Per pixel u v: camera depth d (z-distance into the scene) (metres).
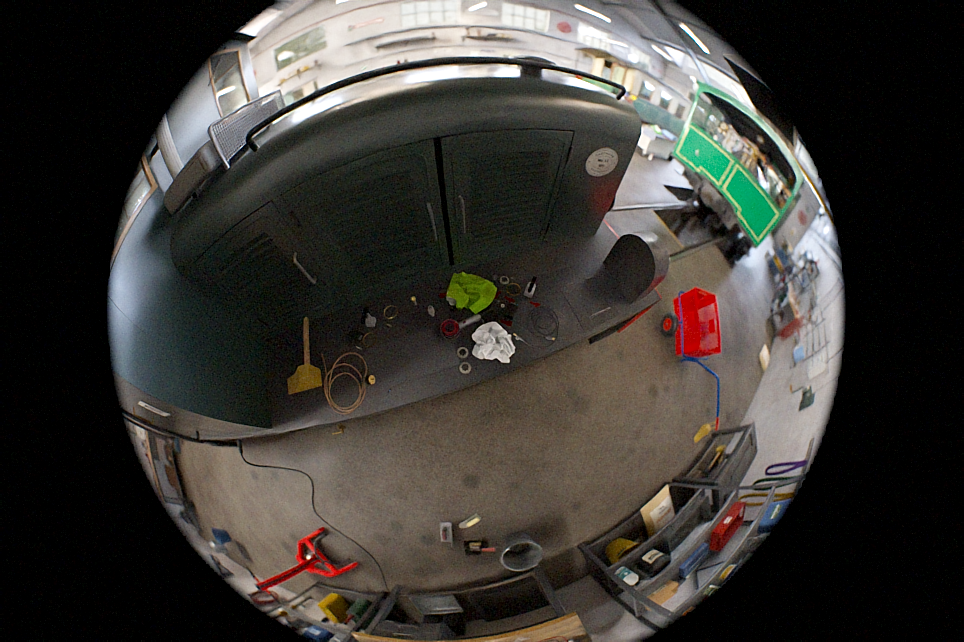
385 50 4.040
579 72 0.417
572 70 0.411
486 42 4.709
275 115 0.273
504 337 0.926
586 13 2.645
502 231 0.965
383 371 0.876
